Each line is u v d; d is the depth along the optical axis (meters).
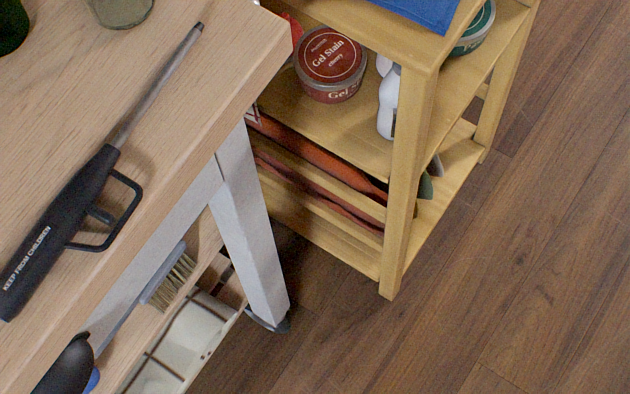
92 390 1.026
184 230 0.813
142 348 1.043
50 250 0.626
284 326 1.443
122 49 0.706
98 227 0.650
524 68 1.684
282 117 1.105
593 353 1.479
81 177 0.645
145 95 0.674
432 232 1.568
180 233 0.808
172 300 1.063
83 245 0.632
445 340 1.496
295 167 1.248
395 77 0.978
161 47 0.706
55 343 0.641
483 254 1.550
